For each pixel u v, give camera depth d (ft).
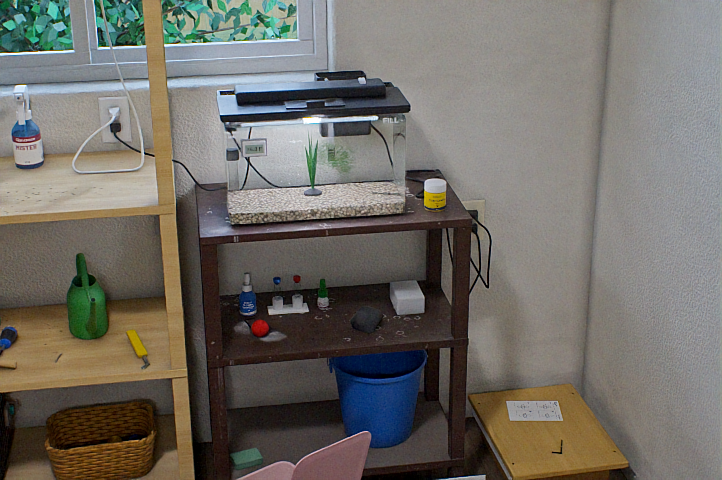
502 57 9.649
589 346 10.718
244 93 8.619
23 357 8.970
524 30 9.592
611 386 10.224
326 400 10.586
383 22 9.374
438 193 8.963
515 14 9.528
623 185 9.624
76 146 9.349
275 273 10.052
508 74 9.713
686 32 8.255
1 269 9.636
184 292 9.980
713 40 7.854
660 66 8.734
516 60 9.679
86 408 9.753
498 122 9.861
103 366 8.833
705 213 8.152
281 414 10.370
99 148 9.385
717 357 8.122
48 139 9.291
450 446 9.675
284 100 8.689
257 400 10.494
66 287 9.788
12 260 9.622
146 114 9.343
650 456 9.452
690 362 8.568
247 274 9.561
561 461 9.643
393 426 9.771
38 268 9.685
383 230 8.801
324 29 9.618
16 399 10.103
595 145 10.087
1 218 8.113
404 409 9.747
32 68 9.353
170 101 9.335
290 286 10.121
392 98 8.751
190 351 10.201
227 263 9.944
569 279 10.547
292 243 9.972
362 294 10.030
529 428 10.107
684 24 8.279
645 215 9.210
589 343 10.712
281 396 10.519
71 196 8.444
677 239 8.644
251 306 9.624
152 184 8.664
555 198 10.217
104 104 9.240
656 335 9.158
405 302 9.620
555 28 9.629
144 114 9.340
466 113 9.783
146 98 9.294
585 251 10.465
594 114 9.976
